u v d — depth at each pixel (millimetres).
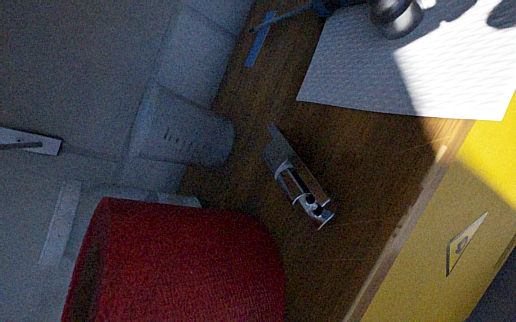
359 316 171
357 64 204
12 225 338
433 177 149
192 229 184
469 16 149
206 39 381
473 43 143
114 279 131
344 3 213
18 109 298
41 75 298
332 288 174
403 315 294
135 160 391
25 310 387
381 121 177
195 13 360
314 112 230
